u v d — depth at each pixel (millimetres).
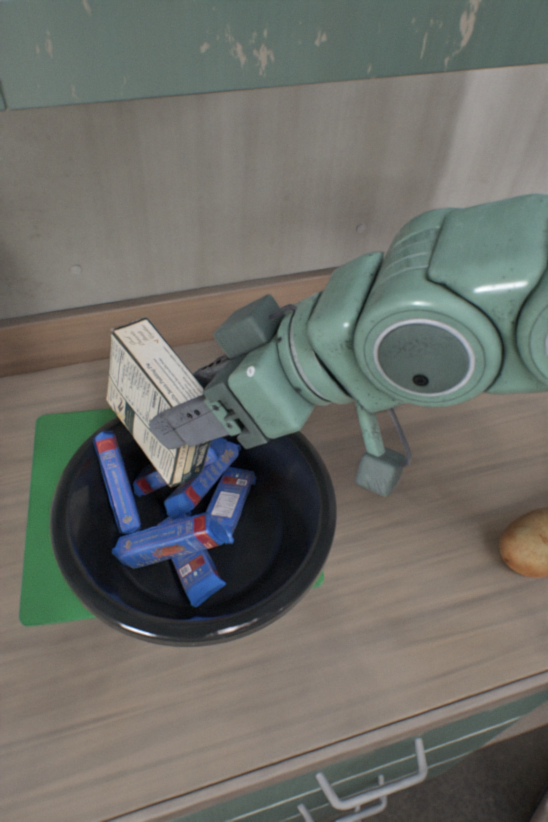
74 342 880
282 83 382
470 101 802
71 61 339
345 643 673
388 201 884
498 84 795
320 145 786
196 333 937
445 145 841
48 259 793
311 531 648
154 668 647
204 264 872
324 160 803
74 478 664
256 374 359
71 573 595
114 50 341
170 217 800
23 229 753
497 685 653
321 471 682
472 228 302
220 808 711
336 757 613
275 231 865
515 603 710
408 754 855
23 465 798
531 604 710
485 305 279
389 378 322
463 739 917
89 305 867
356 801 716
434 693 644
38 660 647
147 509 720
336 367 343
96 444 661
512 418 886
